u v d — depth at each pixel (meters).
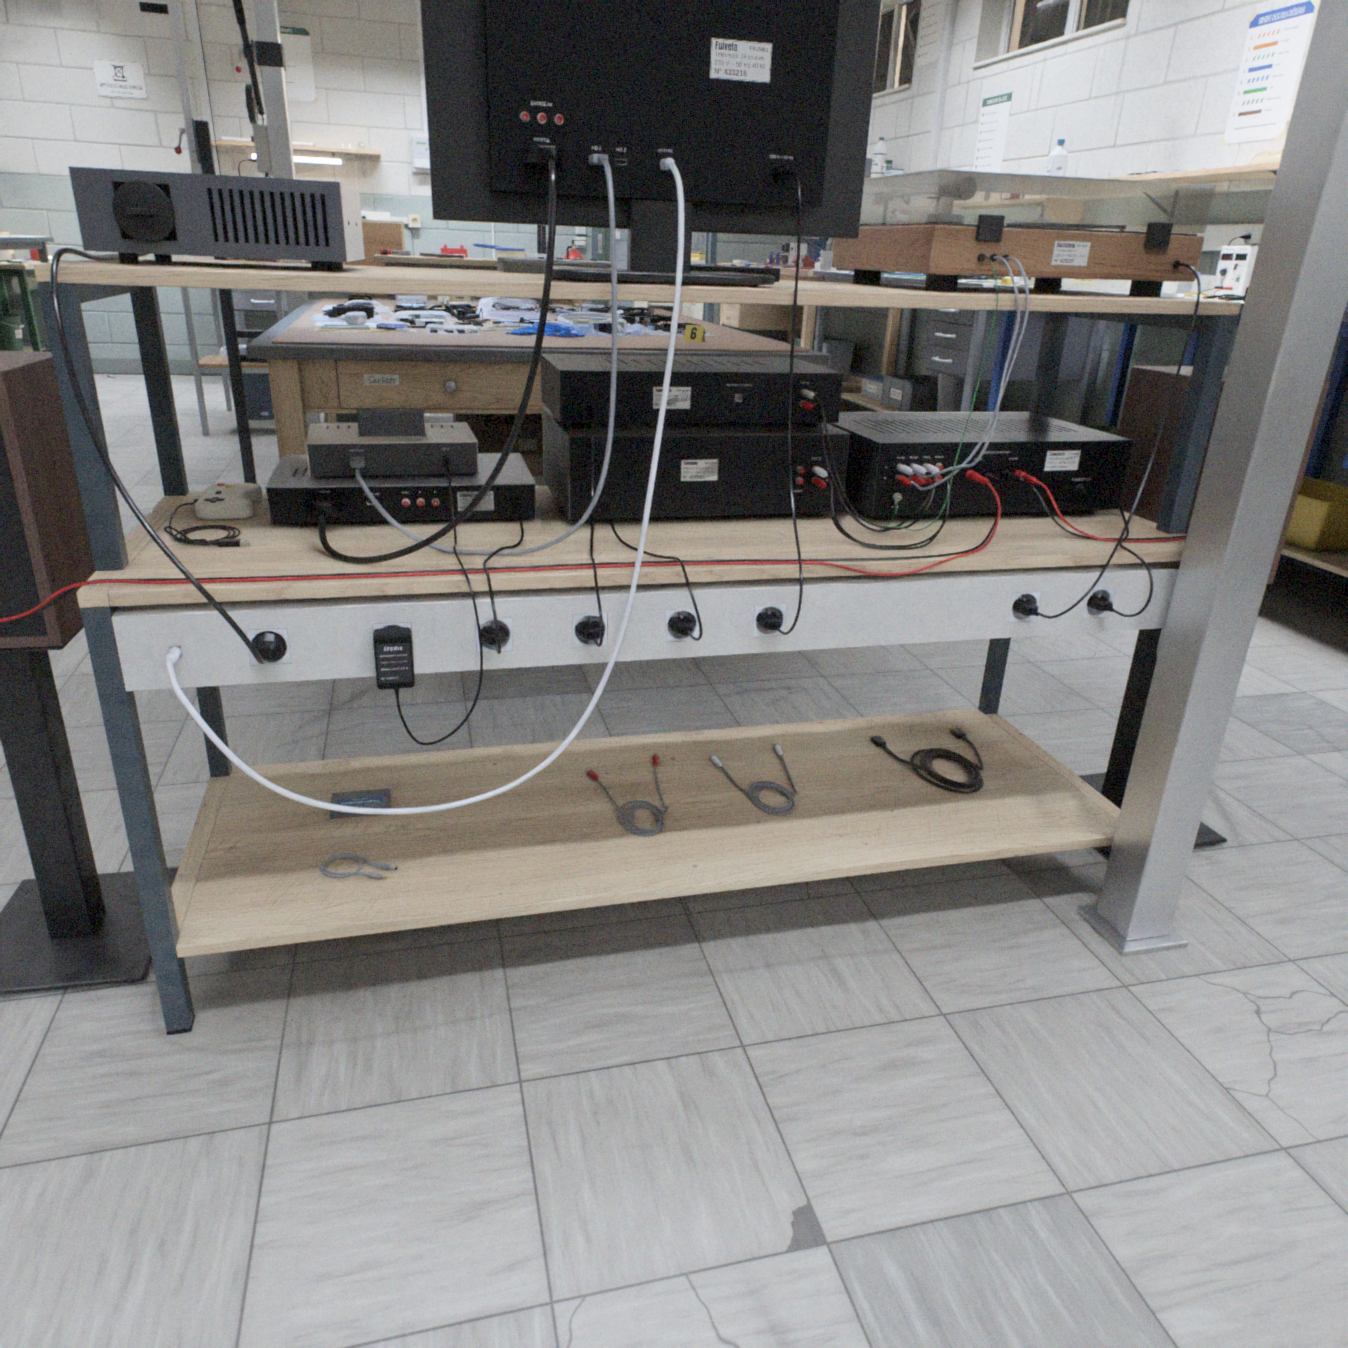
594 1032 1.383
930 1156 1.214
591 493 1.378
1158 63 4.252
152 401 1.469
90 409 1.112
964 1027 1.419
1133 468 1.733
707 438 1.440
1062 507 1.595
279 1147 1.192
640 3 1.168
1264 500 1.329
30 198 6.762
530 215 1.254
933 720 2.025
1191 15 4.066
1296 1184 1.200
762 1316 1.026
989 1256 1.097
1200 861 1.841
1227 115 3.919
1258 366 1.281
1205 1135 1.261
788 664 2.647
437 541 1.350
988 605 1.408
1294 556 3.155
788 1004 1.448
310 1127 1.220
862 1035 1.397
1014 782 1.797
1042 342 1.801
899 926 1.627
